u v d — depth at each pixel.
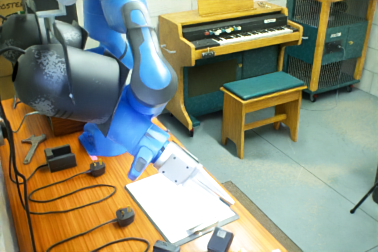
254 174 2.848
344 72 4.116
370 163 2.944
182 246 1.064
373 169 2.877
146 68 0.824
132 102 0.885
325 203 2.562
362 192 2.652
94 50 1.301
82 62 0.710
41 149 1.501
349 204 2.550
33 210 1.200
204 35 3.029
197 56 2.888
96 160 1.430
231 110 2.961
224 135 3.148
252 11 3.250
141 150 0.862
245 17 3.250
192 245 1.067
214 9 3.176
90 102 0.722
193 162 0.894
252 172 2.870
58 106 0.703
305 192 2.662
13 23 0.888
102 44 1.324
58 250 1.059
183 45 2.937
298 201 2.583
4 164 1.418
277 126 3.374
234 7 3.252
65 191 1.278
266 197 2.624
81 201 1.233
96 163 1.360
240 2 3.267
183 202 1.214
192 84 3.250
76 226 1.137
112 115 0.751
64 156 1.365
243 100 2.792
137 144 0.866
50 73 0.679
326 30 3.479
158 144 0.868
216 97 3.426
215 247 1.024
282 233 2.329
